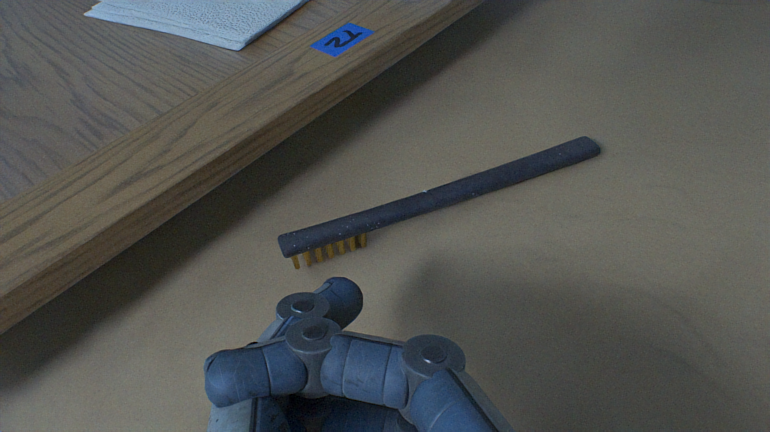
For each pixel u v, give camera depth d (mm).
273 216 284
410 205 255
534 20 409
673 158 283
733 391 193
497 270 243
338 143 324
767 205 253
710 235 244
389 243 261
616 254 242
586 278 234
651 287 228
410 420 129
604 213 261
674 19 387
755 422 185
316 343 132
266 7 344
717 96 317
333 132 333
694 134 295
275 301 244
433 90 355
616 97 327
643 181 273
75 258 207
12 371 232
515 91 344
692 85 328
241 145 246
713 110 308
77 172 239
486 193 279
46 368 231
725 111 306
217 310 244
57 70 324
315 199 290
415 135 322
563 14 411
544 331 218
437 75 368
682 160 281
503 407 197
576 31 390
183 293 253
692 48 357
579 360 208
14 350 240
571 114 320
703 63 343
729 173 271
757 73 329
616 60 357
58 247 206
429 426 115
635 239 247
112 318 247
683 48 358
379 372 127
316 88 269
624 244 246
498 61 373
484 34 402
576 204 267
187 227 285
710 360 202
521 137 310
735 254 235
